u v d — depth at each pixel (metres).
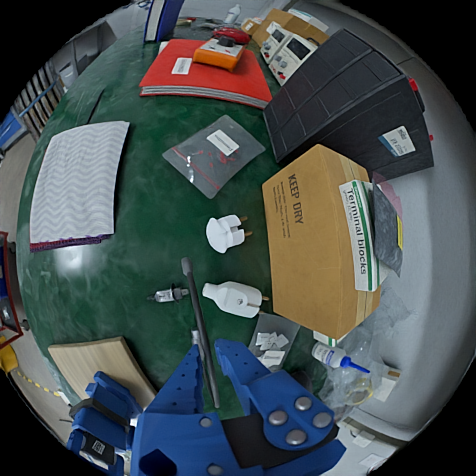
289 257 0.184
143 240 0.175
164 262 0.182
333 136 0.156
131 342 0.157
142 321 0.166
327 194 0.127
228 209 0.214
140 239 0.173
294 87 0.154
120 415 0.075
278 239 0.203
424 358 0.154
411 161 0.163
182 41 0.171
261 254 0.227
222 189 0.213
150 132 0.180
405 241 0.294
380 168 0.226
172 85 0.168
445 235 0.160
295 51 0.177
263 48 0.268
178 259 0.188
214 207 0.208
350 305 0.125
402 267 0.305
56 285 0.122
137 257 0.171
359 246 0.119
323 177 0.128
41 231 0.108
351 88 0.084
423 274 0.234
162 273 0.180
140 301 0.168
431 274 0.206
